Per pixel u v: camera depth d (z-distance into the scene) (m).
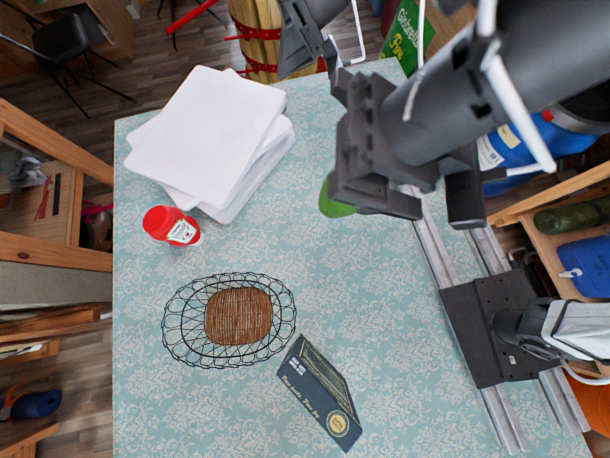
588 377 0.992
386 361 0.474
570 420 0.399
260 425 0.450
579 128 0.814
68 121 1.694
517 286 0.462
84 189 1.516
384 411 0.449
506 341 0.415
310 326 0.499
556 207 1.031
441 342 0.480
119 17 1.789
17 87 1.823
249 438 0.444
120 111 1.700
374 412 0.449
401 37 1.202
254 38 0.964
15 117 0.727
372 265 0.532
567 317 0.282
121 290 0.538
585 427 0.395
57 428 1.117
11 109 0.721
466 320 0.448
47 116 1.718
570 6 0.075
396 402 0.452
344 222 0.566
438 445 0.429
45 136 0.810
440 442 0.430
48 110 1.735
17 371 1.205
